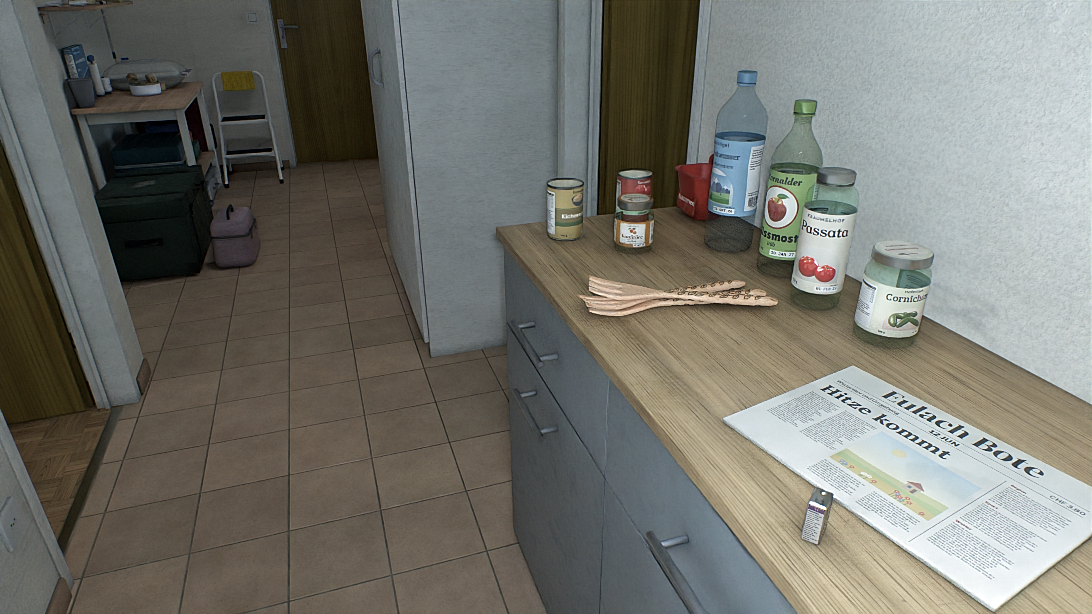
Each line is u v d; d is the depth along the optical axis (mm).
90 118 3773
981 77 909
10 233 2104
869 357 938
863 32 1088
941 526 642
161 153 4027
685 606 836
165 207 3337
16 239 2116
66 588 1664
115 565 1777
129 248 3362
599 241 1356
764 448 752
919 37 991
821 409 816
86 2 3761
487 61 2333
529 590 1698
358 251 3813
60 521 1923
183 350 2806
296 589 1704
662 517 861
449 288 2639
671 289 1105
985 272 946
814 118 1223
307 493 2022
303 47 5269
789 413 809
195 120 4839
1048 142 839
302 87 5383
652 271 1216
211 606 1660
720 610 748
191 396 2496
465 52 2298
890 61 1046
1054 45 815
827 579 594
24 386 2298
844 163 1169
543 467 1399
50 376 2315
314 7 5182
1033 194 866
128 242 3349
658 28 2370
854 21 1102
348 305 3184
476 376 2610
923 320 1038
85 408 2402
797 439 763
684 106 2521
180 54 4944
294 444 2235
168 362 2718
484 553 1808
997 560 604
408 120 2345
